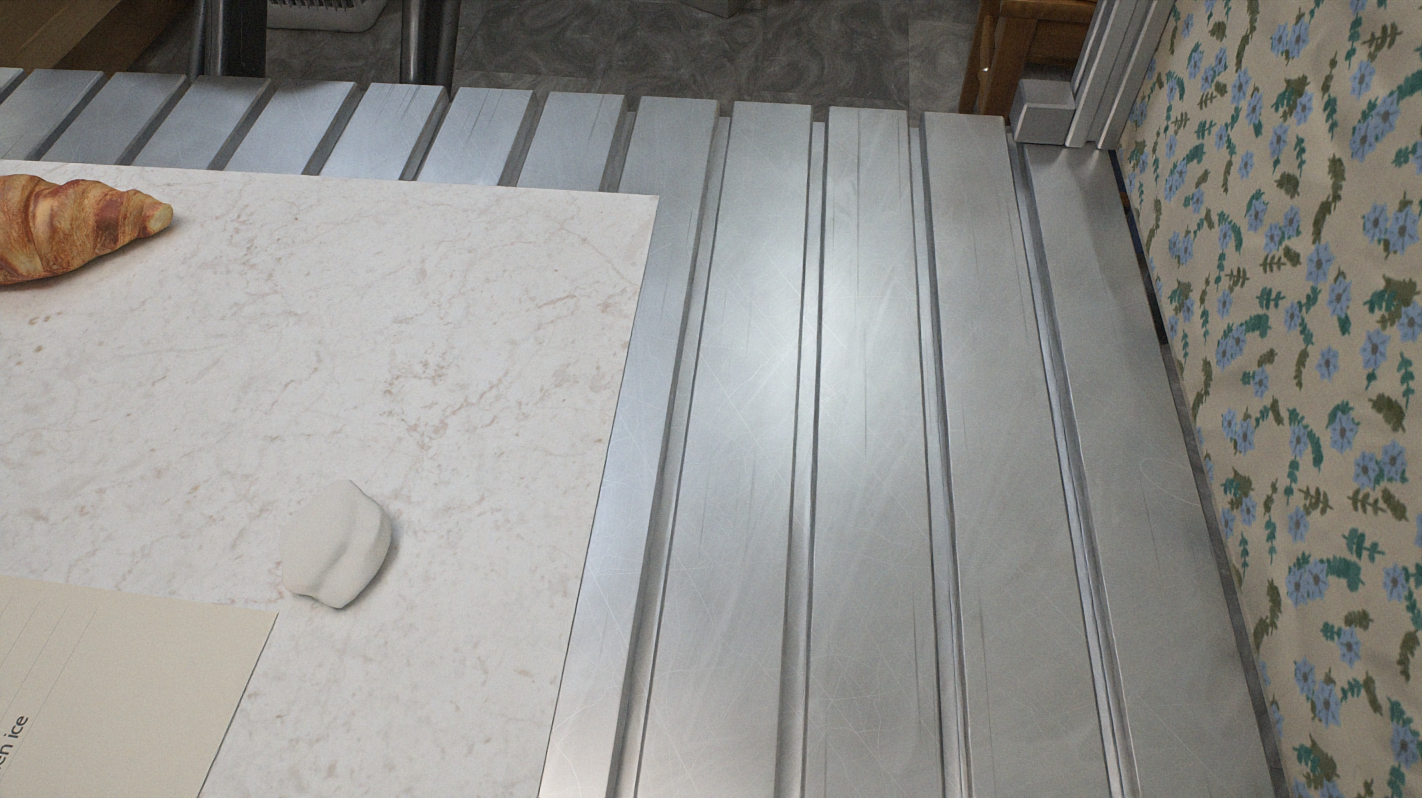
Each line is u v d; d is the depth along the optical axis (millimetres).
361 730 331
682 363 454
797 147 539
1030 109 522
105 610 359
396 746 327
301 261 481
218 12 1137
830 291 467
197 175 526
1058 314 457
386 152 539
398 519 385
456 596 363
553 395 425
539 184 520
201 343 446
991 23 1576
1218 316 396
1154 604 361
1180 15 457
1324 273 320
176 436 412
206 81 586
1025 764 323
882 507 389
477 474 399
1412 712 259
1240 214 383
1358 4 309
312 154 539
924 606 361
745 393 427
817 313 474
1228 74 402
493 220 500
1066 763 323
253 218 503
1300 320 333
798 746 340
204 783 319
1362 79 305
